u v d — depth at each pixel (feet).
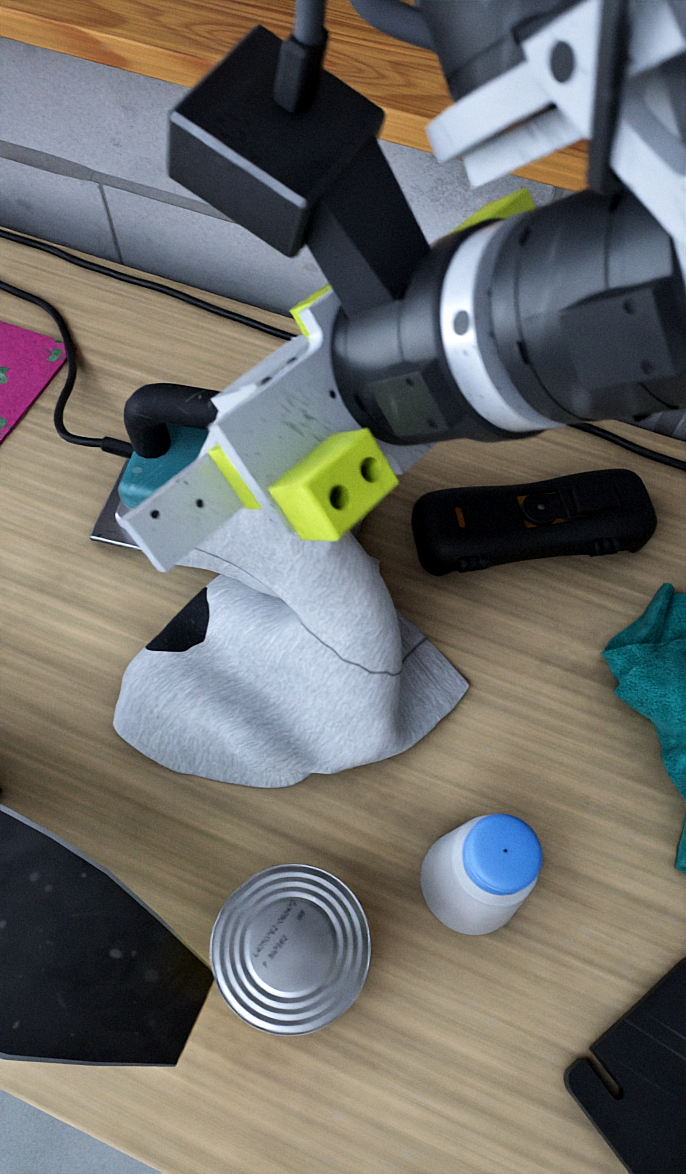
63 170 2.343
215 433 0.777
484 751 1.768
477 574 1.982
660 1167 1.387
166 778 1.724
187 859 1.646
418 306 0.713
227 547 1.467
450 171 1.882
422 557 1.941
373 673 1.577
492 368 0.687
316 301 0.833
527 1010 1.528
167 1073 1.466
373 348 0.779
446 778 1.738
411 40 0.606
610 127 0.436
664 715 1.715
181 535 0.817
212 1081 1.462
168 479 1.871
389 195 0.735
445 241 0.725
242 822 1.684
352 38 1.457
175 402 1.721
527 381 0.662
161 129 2.097
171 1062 1.300
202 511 0.830
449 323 0.692
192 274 2.499
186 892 1.615
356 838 1.673
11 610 1.906
